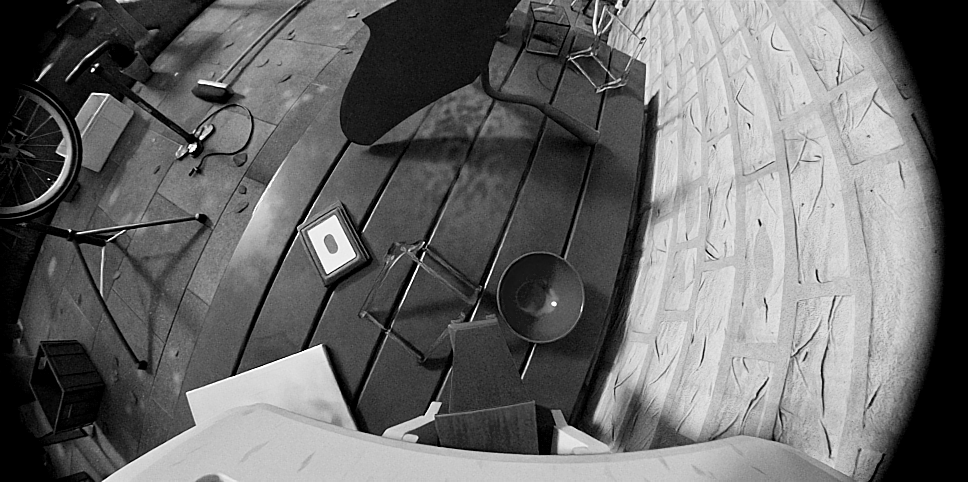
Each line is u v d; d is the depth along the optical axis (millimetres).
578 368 343
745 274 217
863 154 107
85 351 727
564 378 339
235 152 1031
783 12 191
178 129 913
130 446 655
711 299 253
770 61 220
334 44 1231
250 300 340
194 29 1297
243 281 345
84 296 797
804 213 161
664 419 243
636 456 60
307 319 340
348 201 385
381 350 337
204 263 908
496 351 141
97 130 885
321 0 1353
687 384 235
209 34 1274
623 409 313
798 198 170
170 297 858
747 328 193
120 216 924
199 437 51
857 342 91
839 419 82
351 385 323
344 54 1211
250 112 1099
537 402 330
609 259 384
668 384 262
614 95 471
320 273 346
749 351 181
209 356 313
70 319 753
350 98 334
